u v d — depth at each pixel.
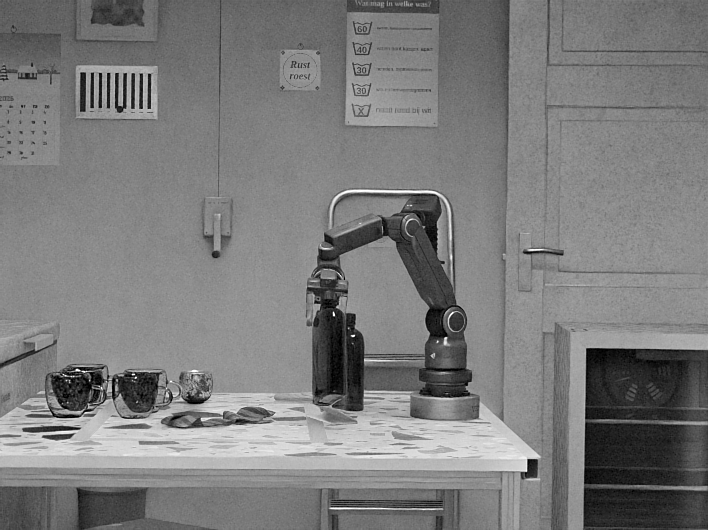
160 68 5.221
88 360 5.235
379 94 5.233
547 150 5.028
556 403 4.533
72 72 5.215
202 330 5.241
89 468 2.842
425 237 3.410
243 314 5.242
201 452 2.895
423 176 5.245
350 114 5.233
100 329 5.234
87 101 5.209
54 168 5.220
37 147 5.213
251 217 5.237
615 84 5.003
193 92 5.225
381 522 5.265
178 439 3.062
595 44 5.010
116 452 2.880
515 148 5.032
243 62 5.226
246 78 5.227
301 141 5.235
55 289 5.228
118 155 5.224
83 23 5.207
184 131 5.227
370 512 5.062
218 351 5.243
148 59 5.219
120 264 5.231
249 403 3.697
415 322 5.254
